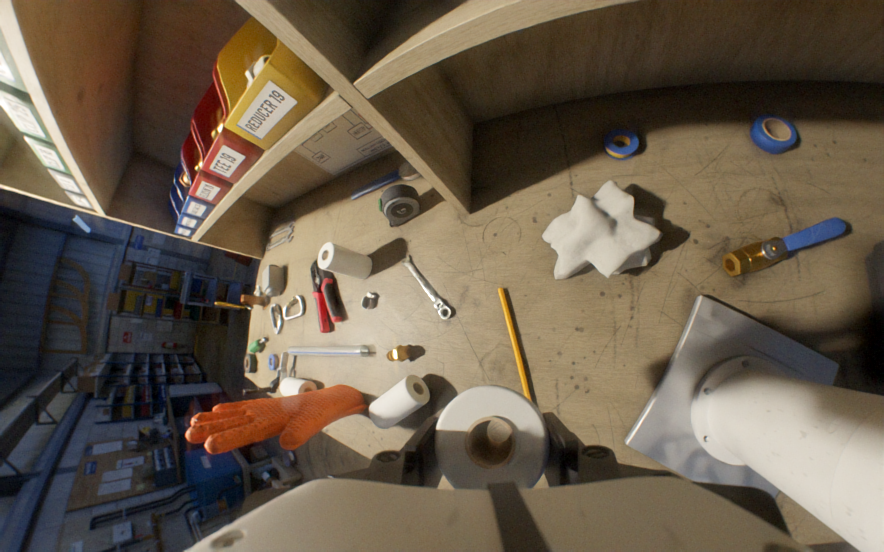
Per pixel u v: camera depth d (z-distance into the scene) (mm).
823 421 58
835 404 57
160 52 182
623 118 285
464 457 84
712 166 217
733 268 187
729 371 164
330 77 139
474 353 326
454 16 110
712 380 171
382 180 483
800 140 153
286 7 89
